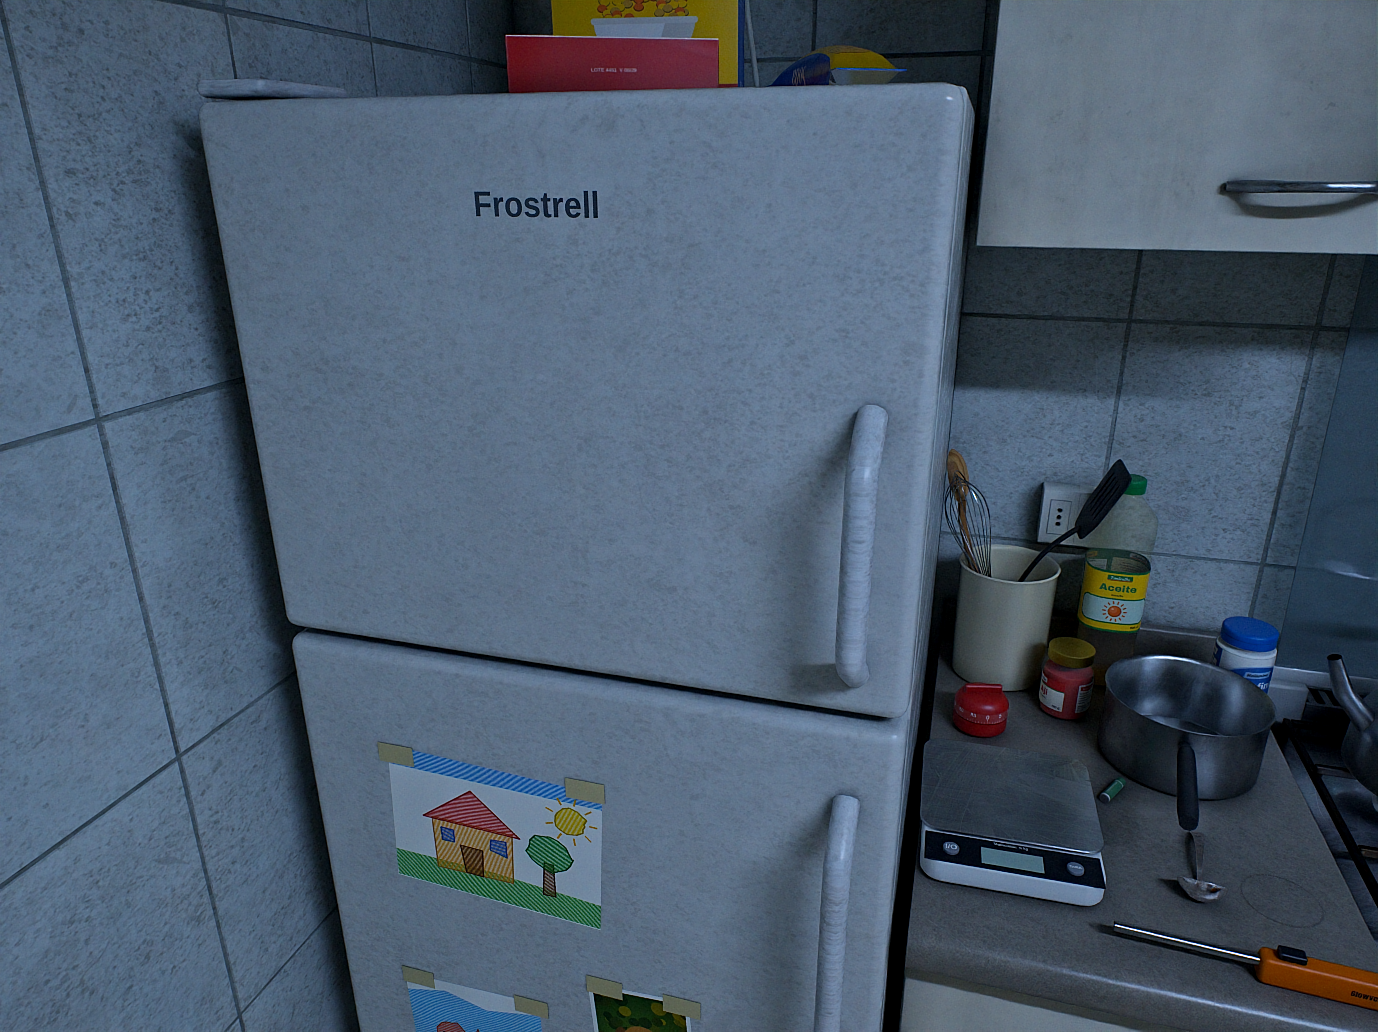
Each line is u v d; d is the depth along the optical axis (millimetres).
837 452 628
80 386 685
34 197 638
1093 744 1079
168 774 799
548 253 639
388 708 828
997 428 1229
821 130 562
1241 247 802
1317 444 1126
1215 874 881
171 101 735
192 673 814
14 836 670
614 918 836
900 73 1120
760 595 682
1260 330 1103
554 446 689
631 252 622
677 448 661
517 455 701
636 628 723
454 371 691
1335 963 752
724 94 573
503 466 707
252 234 701
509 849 843
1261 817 958
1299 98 755
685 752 750
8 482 640
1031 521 1258
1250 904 845
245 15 800
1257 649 1054
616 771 777
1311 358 1098
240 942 906
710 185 592
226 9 780
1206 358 1130
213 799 853
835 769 714
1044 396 1198
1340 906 843
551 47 729
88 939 739
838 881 687
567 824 812
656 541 691
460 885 878
